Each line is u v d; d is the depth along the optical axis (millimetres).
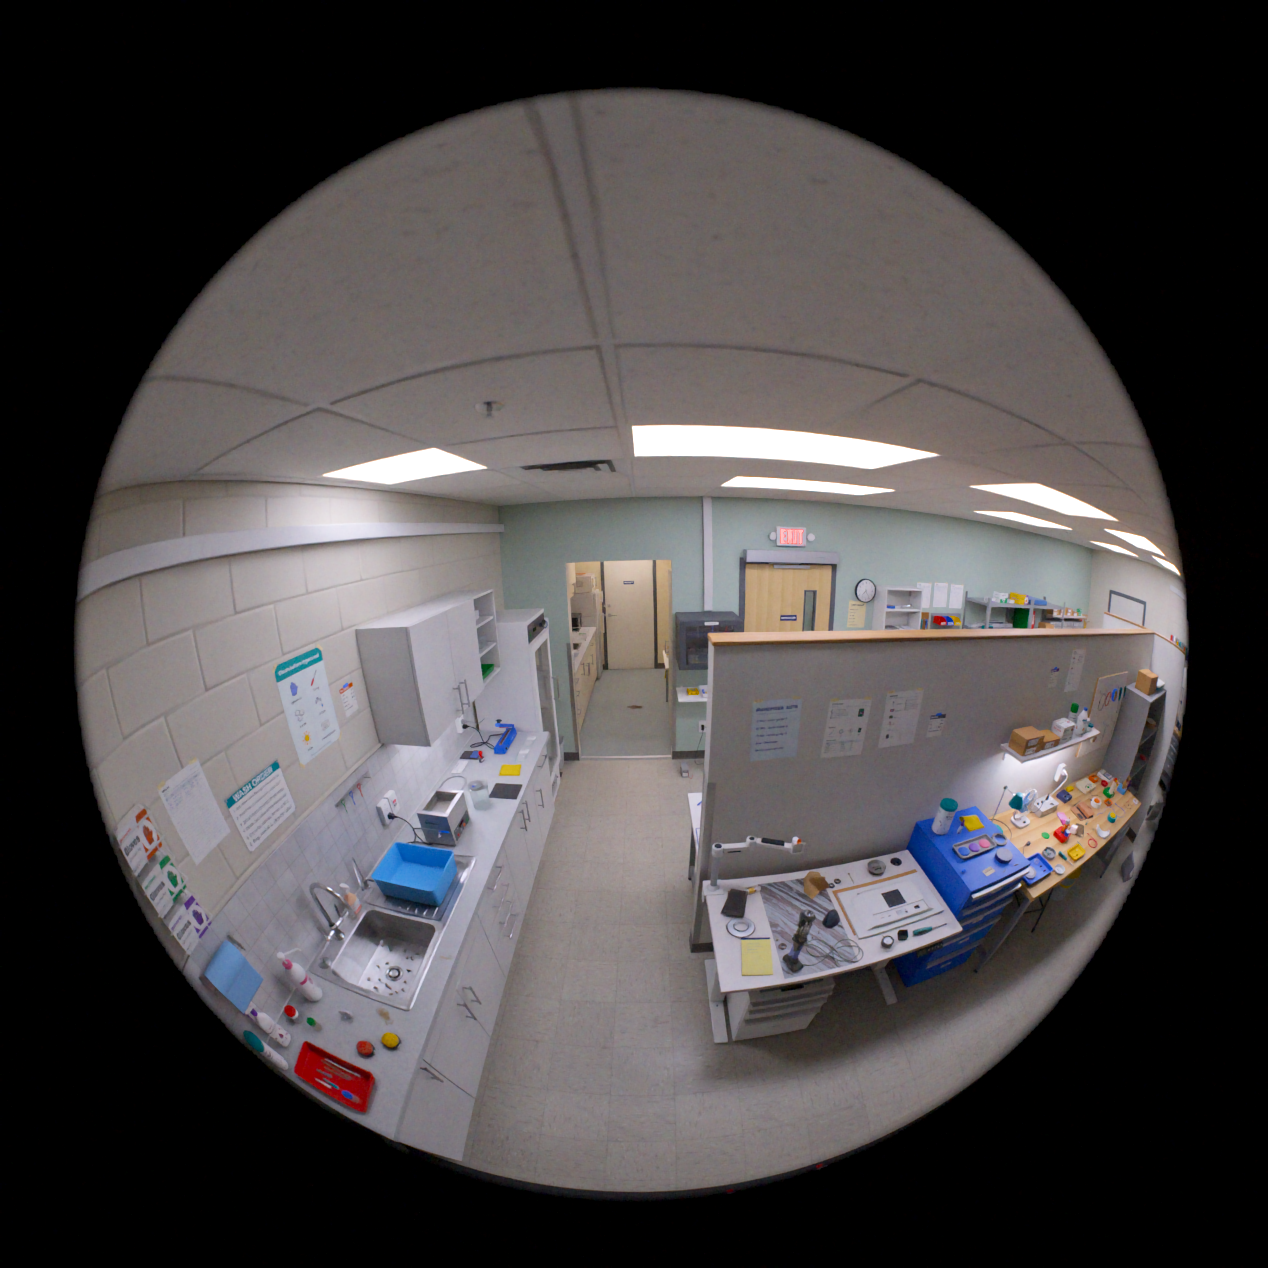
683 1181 527
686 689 4121
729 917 1597
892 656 1577
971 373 478
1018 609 3766
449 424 972
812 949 1343
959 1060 751
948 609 3934
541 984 1845
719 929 1535
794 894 1678
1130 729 1450
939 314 337
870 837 1833
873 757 1704
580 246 319
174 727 673
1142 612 2457
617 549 3891
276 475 1037
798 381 733
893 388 678
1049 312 169
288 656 1254
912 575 3856
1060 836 1366
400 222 203
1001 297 220
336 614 1568
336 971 1012
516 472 1989
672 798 3742
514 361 633
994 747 1697
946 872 1459
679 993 1788
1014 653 1556
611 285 406
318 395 560
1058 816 1556
